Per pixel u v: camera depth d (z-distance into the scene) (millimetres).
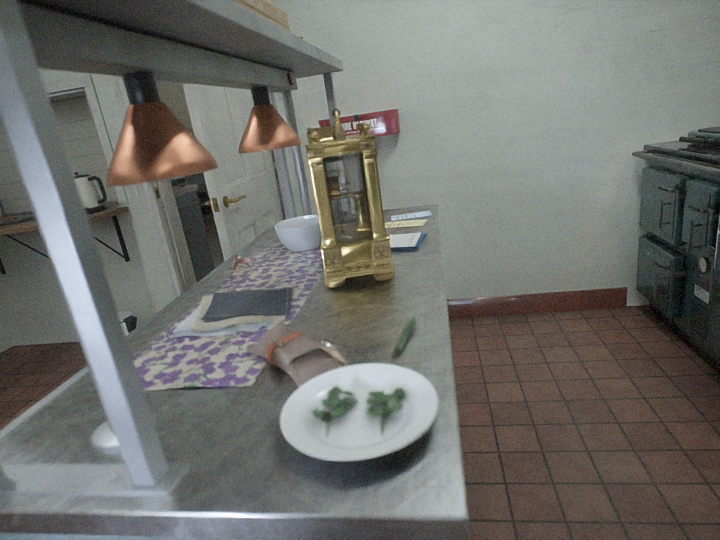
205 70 770
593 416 1813
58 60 482
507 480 1571
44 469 500
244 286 1011
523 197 2538
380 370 572
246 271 1124
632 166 2408
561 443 1699
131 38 581
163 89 7119
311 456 466
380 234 895
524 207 2555
